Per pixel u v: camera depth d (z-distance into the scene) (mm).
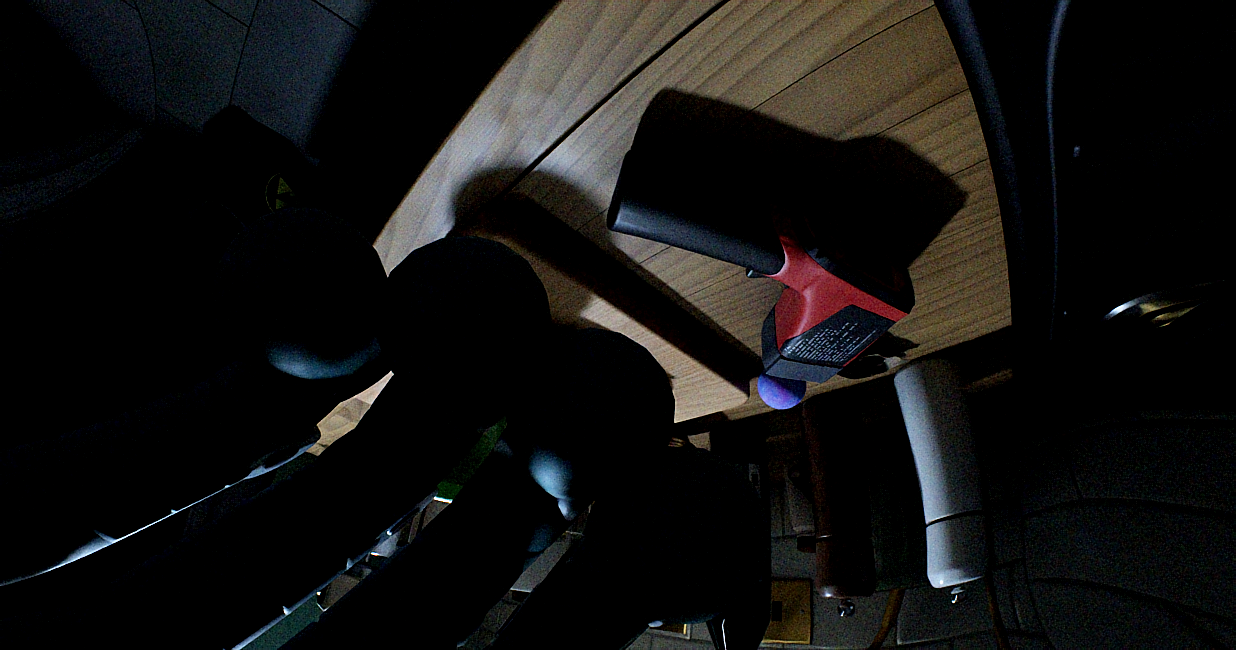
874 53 127
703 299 261
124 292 2003
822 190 182
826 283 175
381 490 64
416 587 62
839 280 171
